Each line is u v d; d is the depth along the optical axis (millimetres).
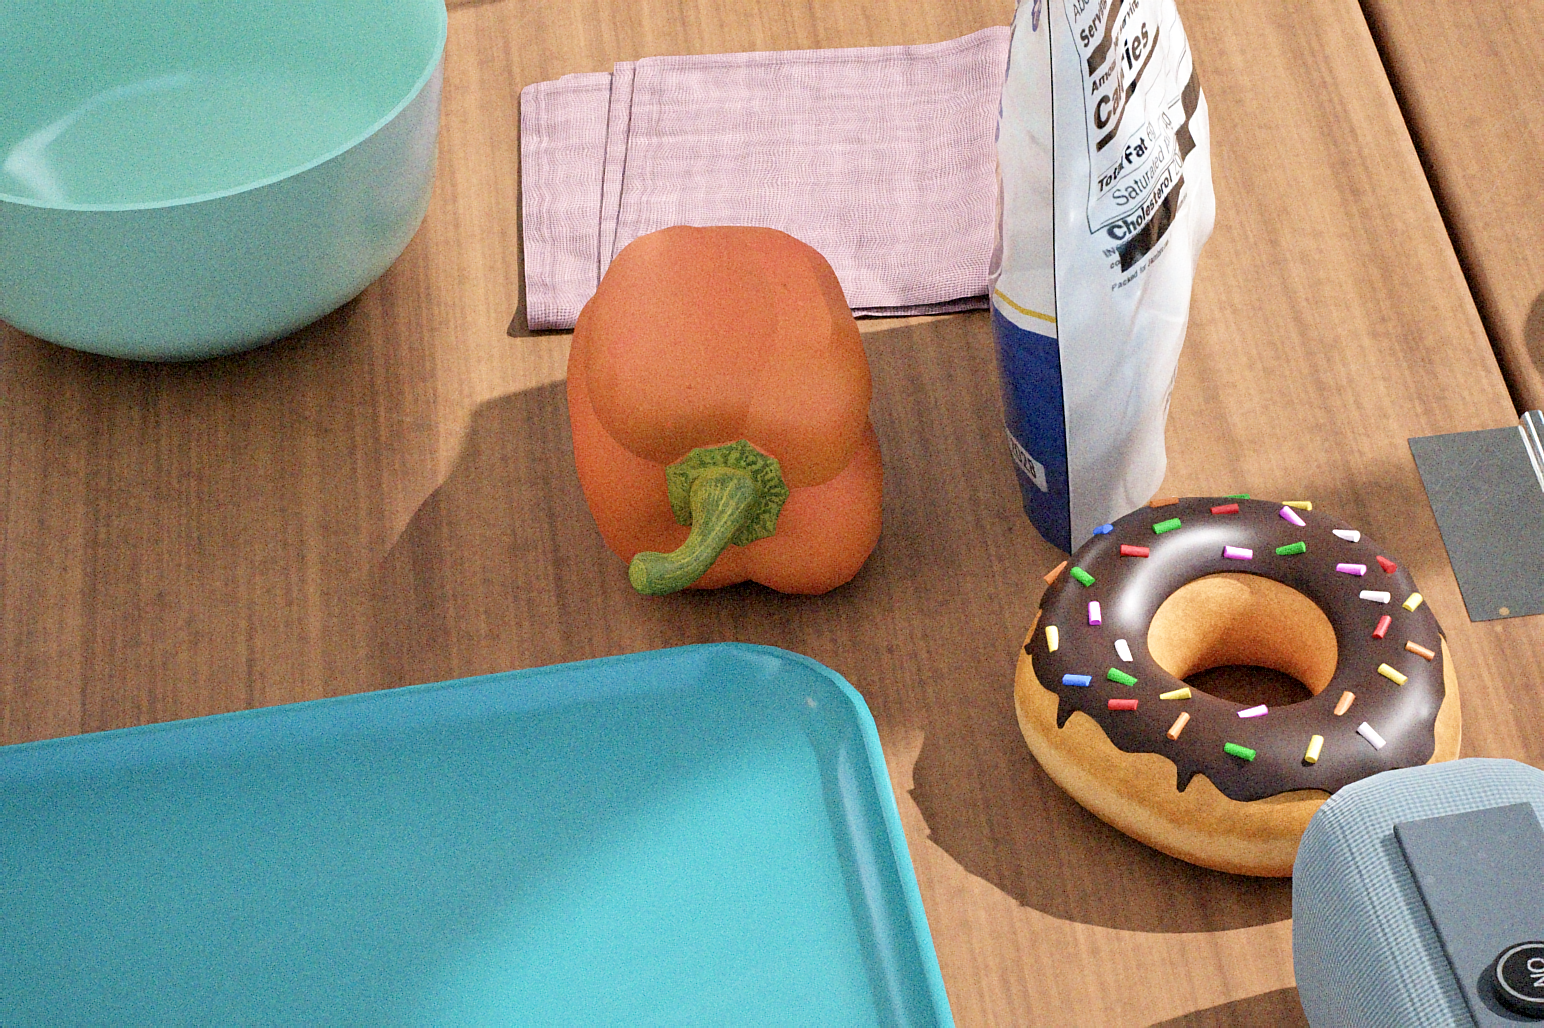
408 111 1105
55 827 998
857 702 993
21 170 1187
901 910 944
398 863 985
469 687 1007
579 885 976
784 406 1016
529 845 987
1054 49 968
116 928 975
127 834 997
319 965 962
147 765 1002
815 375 1020
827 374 1022
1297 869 903
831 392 1022
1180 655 998
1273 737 950
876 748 981
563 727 1009
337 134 1194
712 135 1202
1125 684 964
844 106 1208
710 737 1007
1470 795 889
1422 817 885
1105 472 1051
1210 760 948
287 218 1090
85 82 1199
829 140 1196
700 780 1000
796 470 1024
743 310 1024
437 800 1001
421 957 962
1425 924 863
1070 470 1044
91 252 1086
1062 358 1026
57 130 1196
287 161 1199
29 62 1188
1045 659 980
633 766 1005
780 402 1016
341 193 1096
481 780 1003
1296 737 950
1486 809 882
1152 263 1031
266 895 980
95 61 1199
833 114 1205
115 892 984
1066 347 1028
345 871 984
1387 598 981
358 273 1120
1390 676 962
